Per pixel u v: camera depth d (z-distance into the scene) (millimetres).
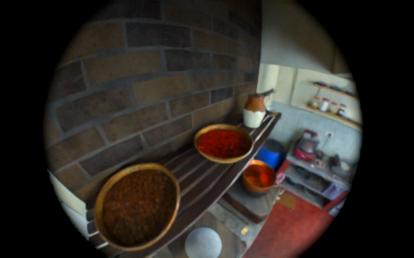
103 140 252
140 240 151
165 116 378
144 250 152
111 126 259
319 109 1030
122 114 272
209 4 295
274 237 912
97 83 197
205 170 368
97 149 244
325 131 1116
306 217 989
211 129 534
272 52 671
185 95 406
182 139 481
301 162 1156
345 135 865
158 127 374
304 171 1398
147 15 201
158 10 210
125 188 261
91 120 214
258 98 516
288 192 1437
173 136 438
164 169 317
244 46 552
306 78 1112
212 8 312
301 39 470
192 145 496
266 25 590
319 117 1141
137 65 251
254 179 951
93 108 209
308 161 1099
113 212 195
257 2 471
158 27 238
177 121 425
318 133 1213
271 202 730
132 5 160
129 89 262
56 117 140
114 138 275
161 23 237
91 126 217
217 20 356
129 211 207
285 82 1369
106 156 270
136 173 314
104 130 247
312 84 1041
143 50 244
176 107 397
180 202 270
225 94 589
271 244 844
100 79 199
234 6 373
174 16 249
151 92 311
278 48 623
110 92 229
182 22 275
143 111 315
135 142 329
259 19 560
